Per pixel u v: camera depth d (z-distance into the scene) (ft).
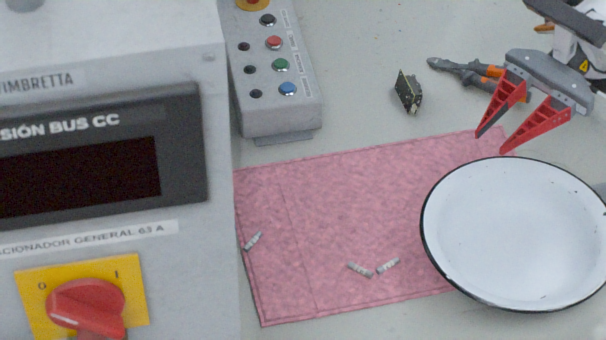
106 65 2.352
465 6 6.321
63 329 3.029
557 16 4.709
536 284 4.993
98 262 2.836
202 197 2.686
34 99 2.382
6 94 2.352
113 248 2.828
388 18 6.242
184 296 3.051
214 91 2.477
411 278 5.018
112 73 2.372
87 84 2.381
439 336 4.827
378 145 5.568
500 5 6.332
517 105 5.787
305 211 5.277
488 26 6.207
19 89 2.349
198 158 2.577
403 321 4.878
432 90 5.855
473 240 5.159
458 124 5.689
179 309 3.094
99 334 2.994
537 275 5.026
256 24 5.887
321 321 4.874
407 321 4.878
